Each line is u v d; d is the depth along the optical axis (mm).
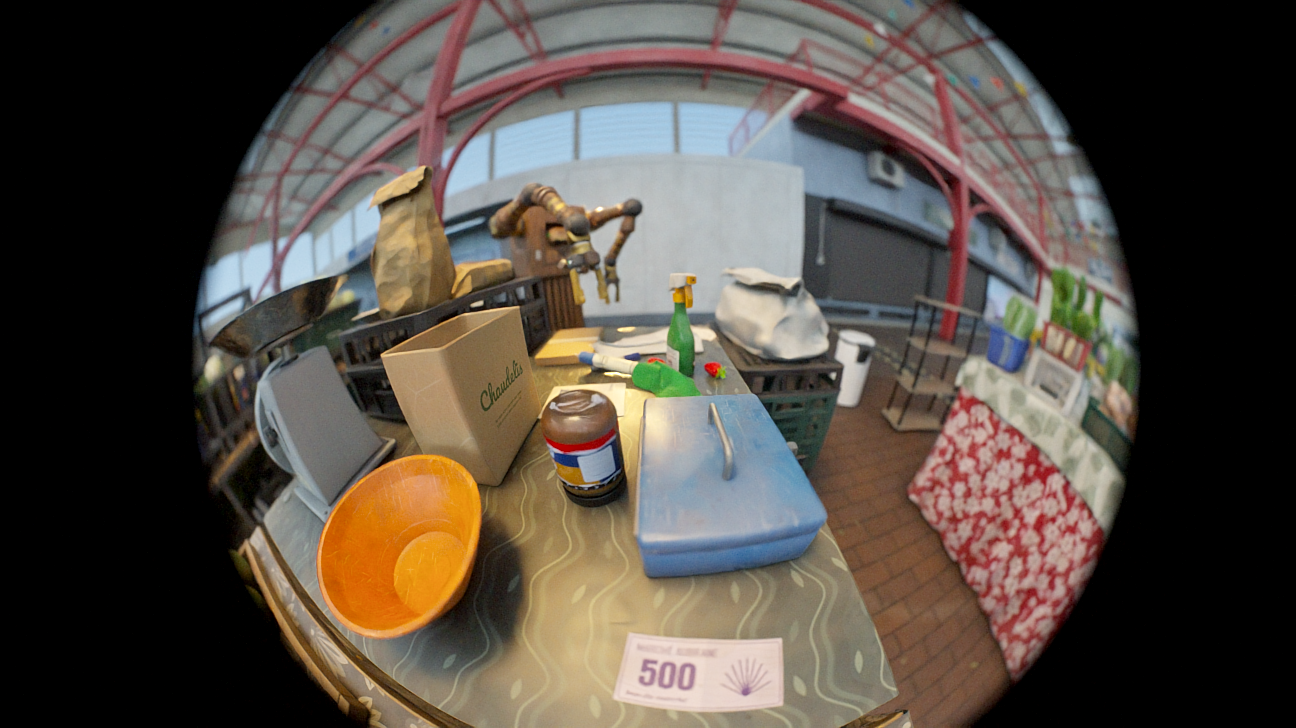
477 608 144
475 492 191
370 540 133
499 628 132
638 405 493
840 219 3929
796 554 201
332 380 206
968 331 4804
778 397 808
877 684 59
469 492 201
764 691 90
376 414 392
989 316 4855
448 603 101
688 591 190
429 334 305
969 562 462
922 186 3305
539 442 390
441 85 1333
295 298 102
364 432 260
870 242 4087
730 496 211
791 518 182
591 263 657
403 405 238
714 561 191
